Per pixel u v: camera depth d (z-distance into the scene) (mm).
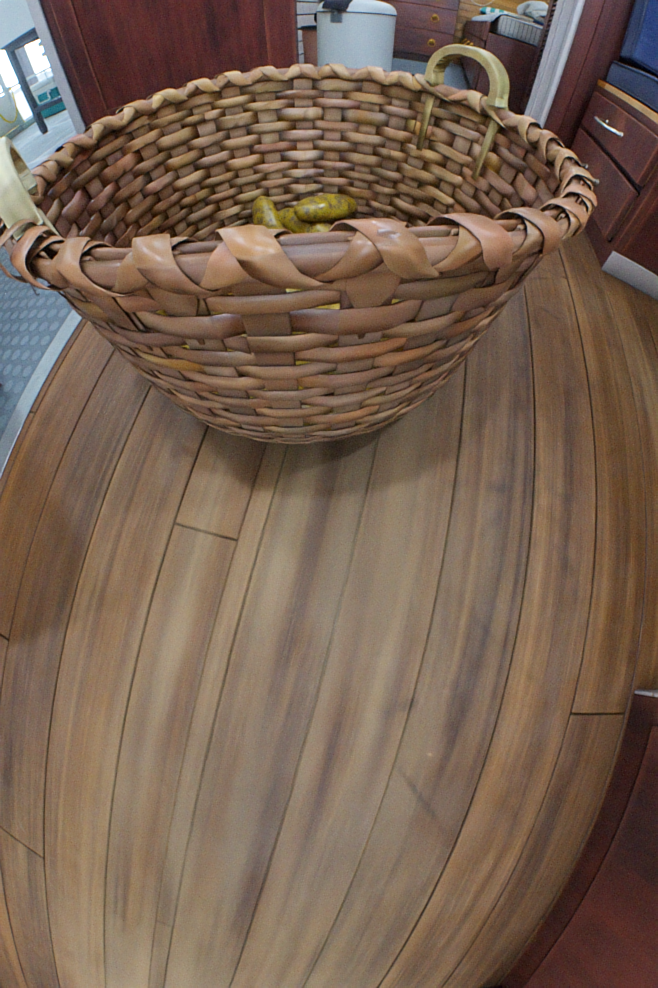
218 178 378
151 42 445
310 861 298
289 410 279
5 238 118
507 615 382
